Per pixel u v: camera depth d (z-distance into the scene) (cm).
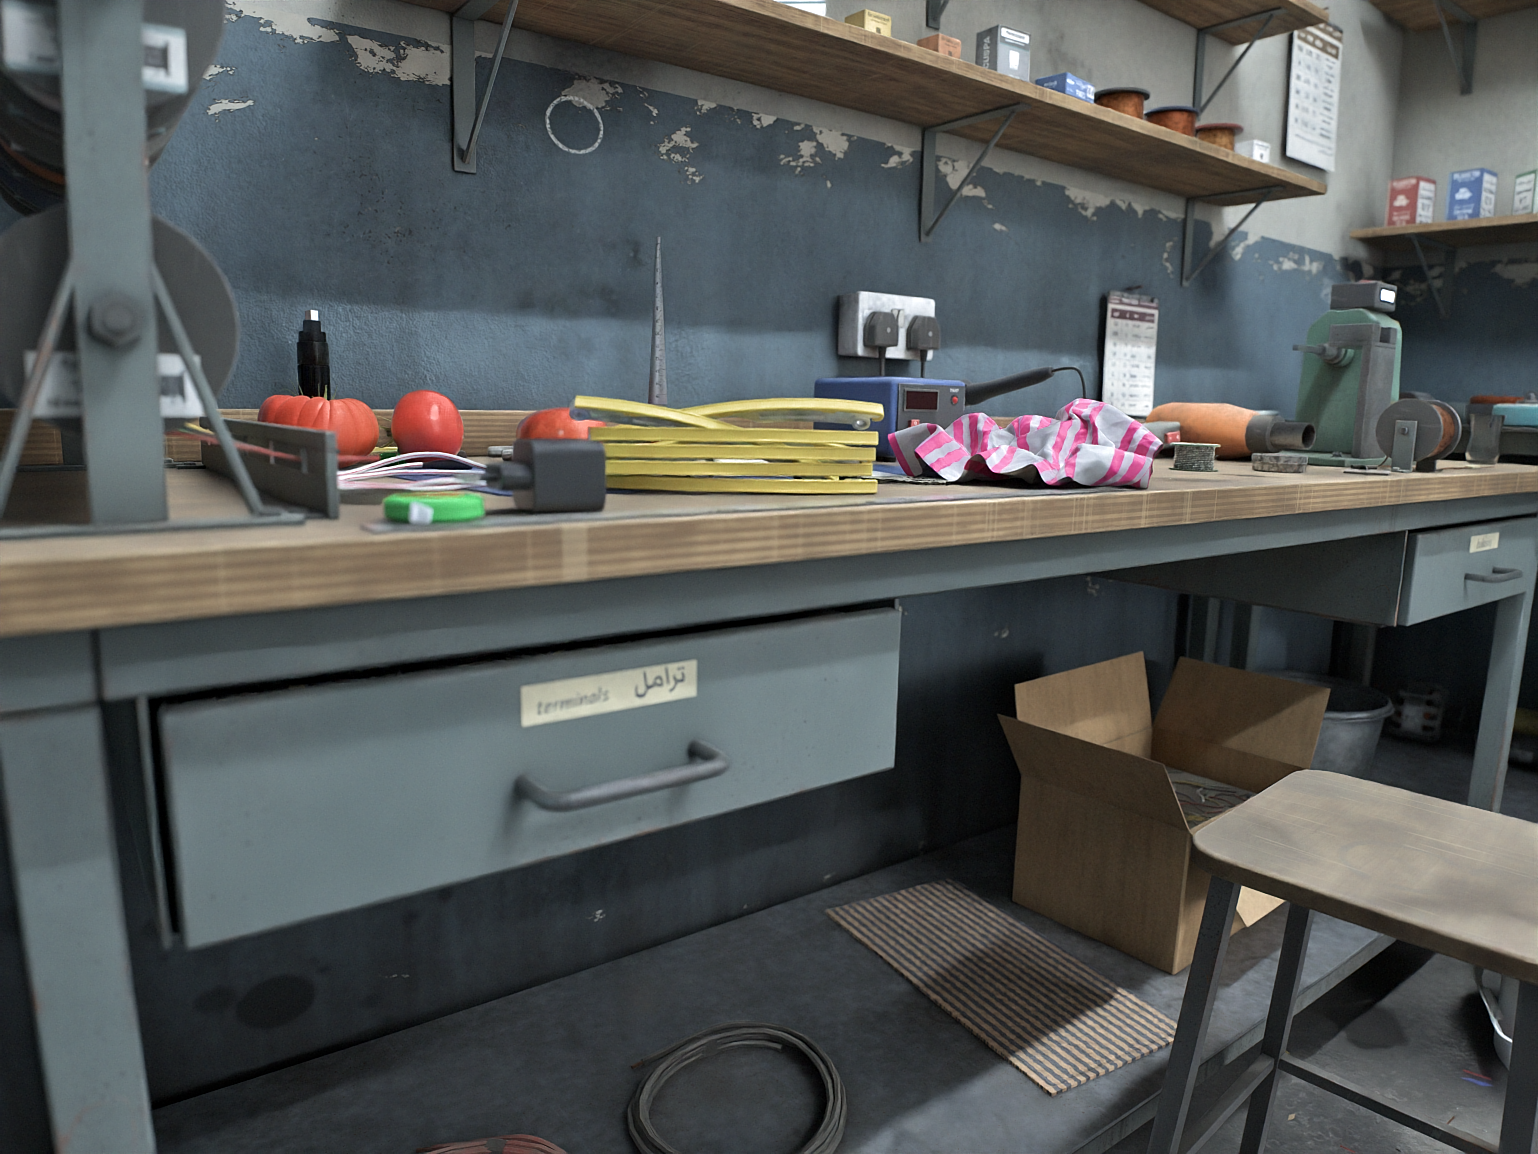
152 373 44.9
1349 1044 140.9
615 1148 96.4
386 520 51.6
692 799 61.2
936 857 162.2
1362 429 132.9
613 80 115.3
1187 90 180.7
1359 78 218.3
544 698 54.3
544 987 123.4
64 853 42.6
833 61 116.7
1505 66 212.5
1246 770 154.8
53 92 42.7
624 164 117.7
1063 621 181.2
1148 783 123.8
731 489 69.7
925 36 142.0
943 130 143.6
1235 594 141.1
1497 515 140.8
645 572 54.6
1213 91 179.4
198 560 41.5
